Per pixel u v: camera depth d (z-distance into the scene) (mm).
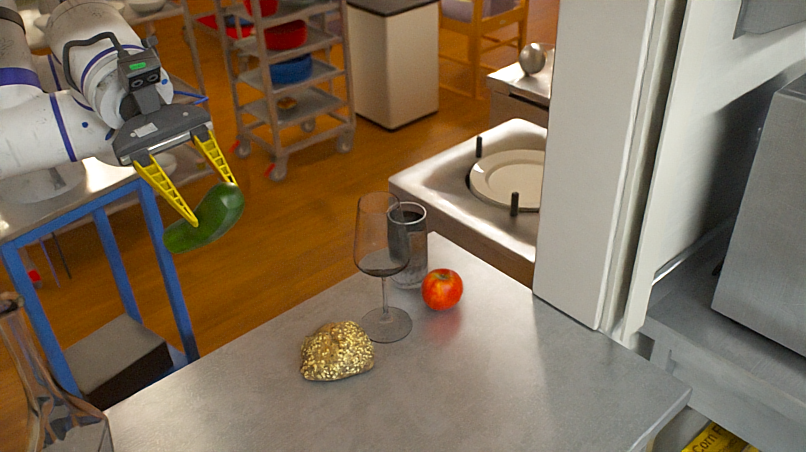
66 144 931
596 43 836
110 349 1906
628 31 796
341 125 3396
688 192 1064
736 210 1236
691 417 1674
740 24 931
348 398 954
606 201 923
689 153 1004
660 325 1084
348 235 2879
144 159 794
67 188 1543
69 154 943
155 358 1921
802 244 928
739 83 1020
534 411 924
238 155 3445
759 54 1025
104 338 1944
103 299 2587
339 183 3235
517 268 1318
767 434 1081
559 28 869
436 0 3447
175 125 815
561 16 859
